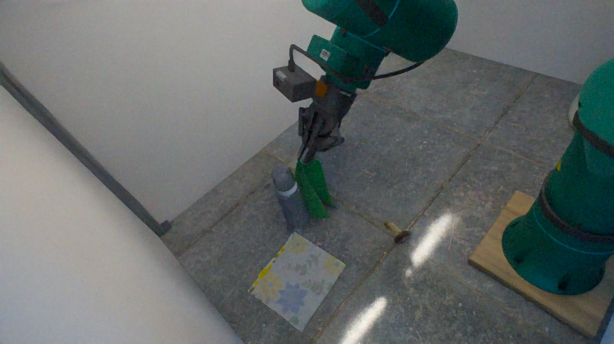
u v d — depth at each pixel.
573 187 0.435
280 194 0.664
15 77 0.476
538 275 0.566
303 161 0.661
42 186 0.241
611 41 0.792
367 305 0.617
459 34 1.048
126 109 0.621
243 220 0.790
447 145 0.835
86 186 0.424
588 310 0.540
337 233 0.725
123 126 0.632
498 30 0.958
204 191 0.857
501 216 0.671
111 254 0.262
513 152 0.788
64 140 0.553
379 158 0.845
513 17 0.909
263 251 0.727
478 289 0.603
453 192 0.744
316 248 0.700
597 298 0.549
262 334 0.615
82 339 0.124
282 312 0.632
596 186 0.405
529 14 0.877
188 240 0.779
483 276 0.616
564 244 0.495
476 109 0.900
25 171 0.233
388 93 1.006
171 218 0.820
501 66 1.000
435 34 0.449
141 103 0.636
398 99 0.981
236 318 0.642
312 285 0.655
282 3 0.762
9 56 0.472
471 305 0.588
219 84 0.741
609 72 0.330
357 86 0.562
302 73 0.536
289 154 0.907
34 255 0.143
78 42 0.522
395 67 1.087
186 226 0.806
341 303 0.627
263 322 0.628
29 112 0.503
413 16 0.420
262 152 0.930
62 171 0.358
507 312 0.571
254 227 0.771
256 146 0.918
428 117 0.911
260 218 0.785
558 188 0.464
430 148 0.838
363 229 0.721
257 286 0.674
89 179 0.504
